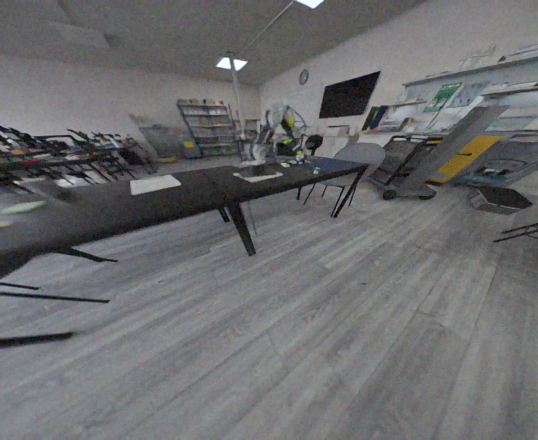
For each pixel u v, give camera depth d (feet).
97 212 1.499
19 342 1.710
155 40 7.375
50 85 9.350
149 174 10.429
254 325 2.203
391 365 1.795
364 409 1.522
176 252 3.591
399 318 2.229
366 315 2.277
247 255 3.438
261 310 2.383
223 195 1.798
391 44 6.758
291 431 1.423
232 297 2.583
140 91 11.391
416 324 2.156
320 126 11.828
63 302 2.591
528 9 4.354
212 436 1.412
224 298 2.571
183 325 2.230
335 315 2.289
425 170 5.130
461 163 5.830
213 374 1.772
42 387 1.719
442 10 5.396
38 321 2.336
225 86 13.769
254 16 6.026
